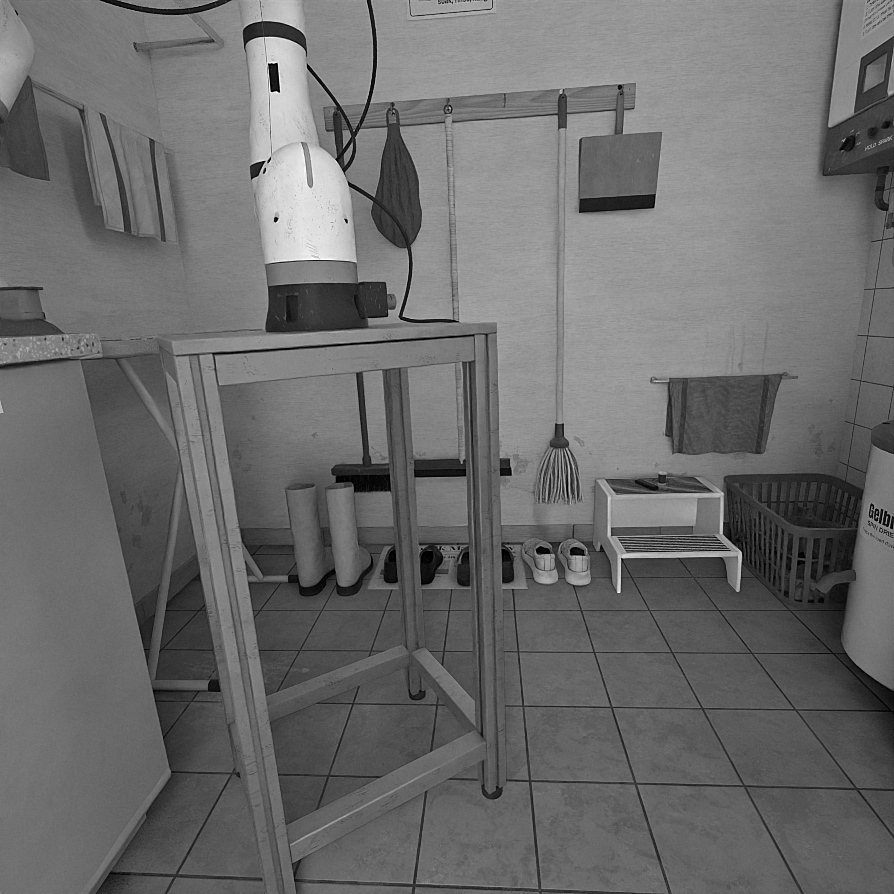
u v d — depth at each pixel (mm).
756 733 1109
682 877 838
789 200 1711
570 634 1472
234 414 2028
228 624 661
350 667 1160
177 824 965
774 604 1573
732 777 1009
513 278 1831
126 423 1582
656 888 824
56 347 690
